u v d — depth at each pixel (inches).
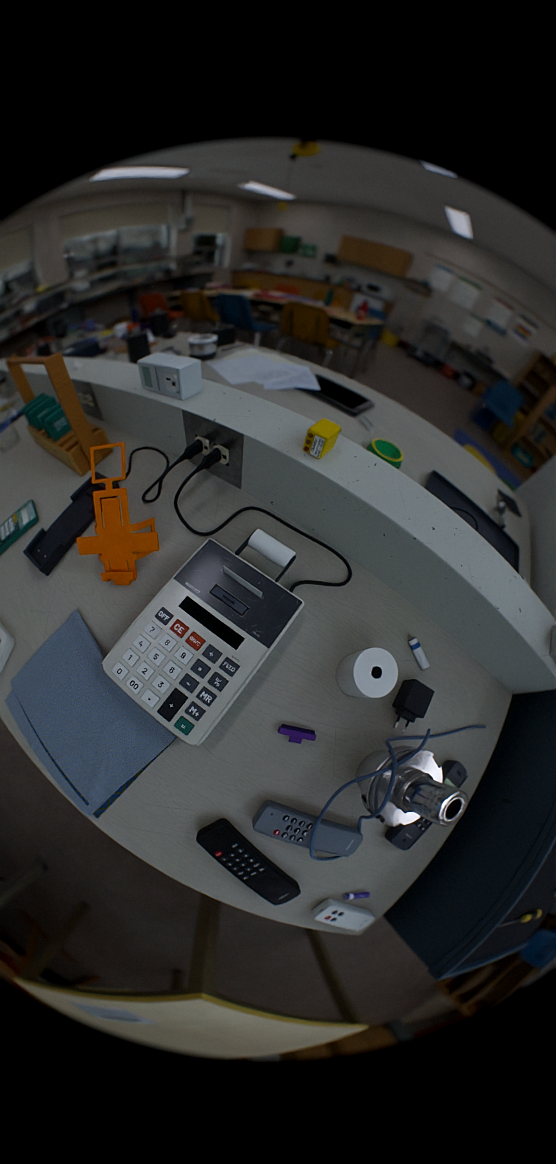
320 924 7.62
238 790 10.85
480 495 20.53
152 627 11.35
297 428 12.62
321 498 12.91
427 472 20.00
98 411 16.89
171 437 15.38
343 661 13.12
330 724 12.44
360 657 11.46
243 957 18.92
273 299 54.22
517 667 11.97
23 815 25.13
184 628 11.53
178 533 14.94
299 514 15.03
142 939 17.87
